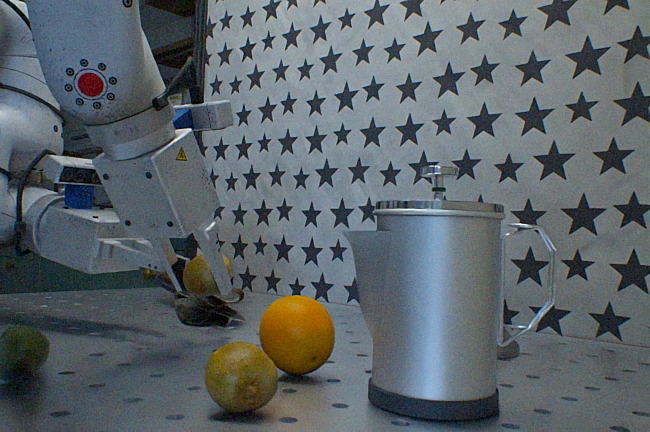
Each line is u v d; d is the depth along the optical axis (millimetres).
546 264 771
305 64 1084
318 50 1063
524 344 712
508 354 622
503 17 827
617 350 695
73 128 3594
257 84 1170
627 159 712
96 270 669
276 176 1122
